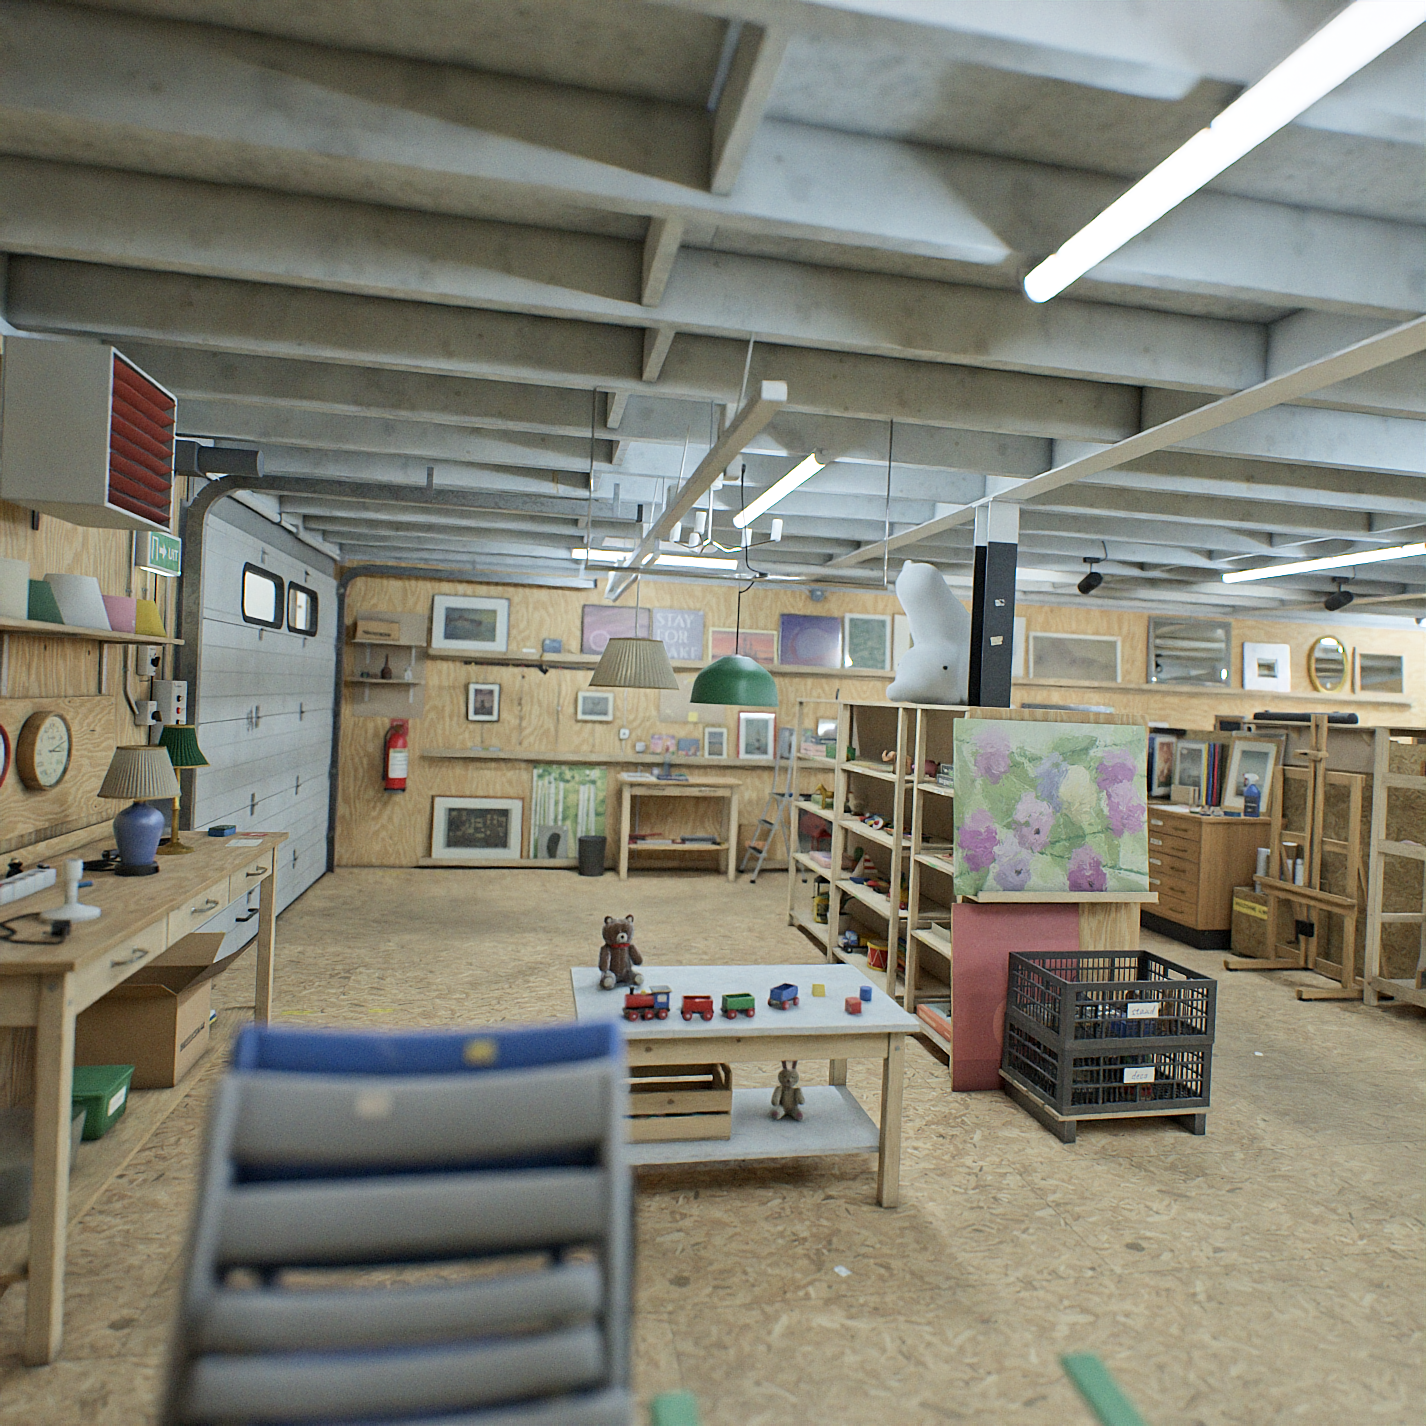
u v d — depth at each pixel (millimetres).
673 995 2929
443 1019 4184
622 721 7845
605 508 4410
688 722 7951
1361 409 2914
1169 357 2741
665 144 1863
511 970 4944
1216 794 6652
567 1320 876
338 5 1637
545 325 2979
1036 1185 2963
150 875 2847
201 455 3885
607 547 6547
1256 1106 3639
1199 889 5975
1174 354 2743
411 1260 923
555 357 2986
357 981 4654
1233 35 1435
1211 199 2096
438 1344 902
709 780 7593
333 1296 855
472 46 1727
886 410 3199
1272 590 7561
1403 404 2896
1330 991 5043
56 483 2553
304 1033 984
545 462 4143
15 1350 2057
